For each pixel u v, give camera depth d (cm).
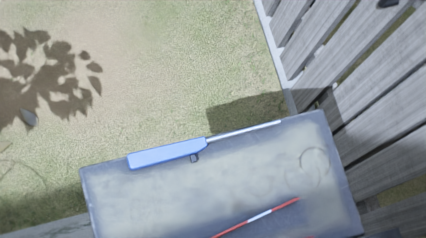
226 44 203.9
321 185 108.1
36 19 196.5
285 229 105.0
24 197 180.8
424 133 126.4
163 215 102.6
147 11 203.0
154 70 197.6
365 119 149.4
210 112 196.5
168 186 104.1
